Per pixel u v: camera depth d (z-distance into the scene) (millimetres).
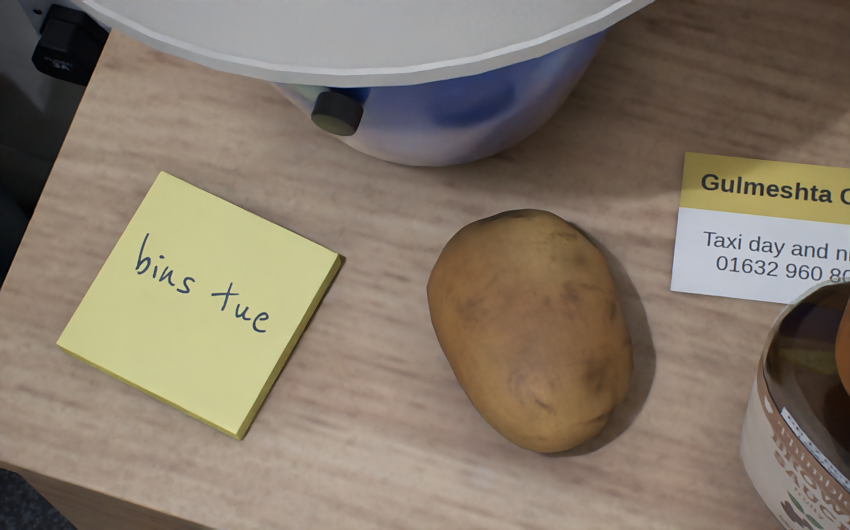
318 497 688
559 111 734
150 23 499
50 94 1395
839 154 719
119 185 737
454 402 696
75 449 701
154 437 700
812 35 737
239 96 746
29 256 729
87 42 1149
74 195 737
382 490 687
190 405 693
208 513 689
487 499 683
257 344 699
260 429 698
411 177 729
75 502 787
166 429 701
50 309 721
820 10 741
